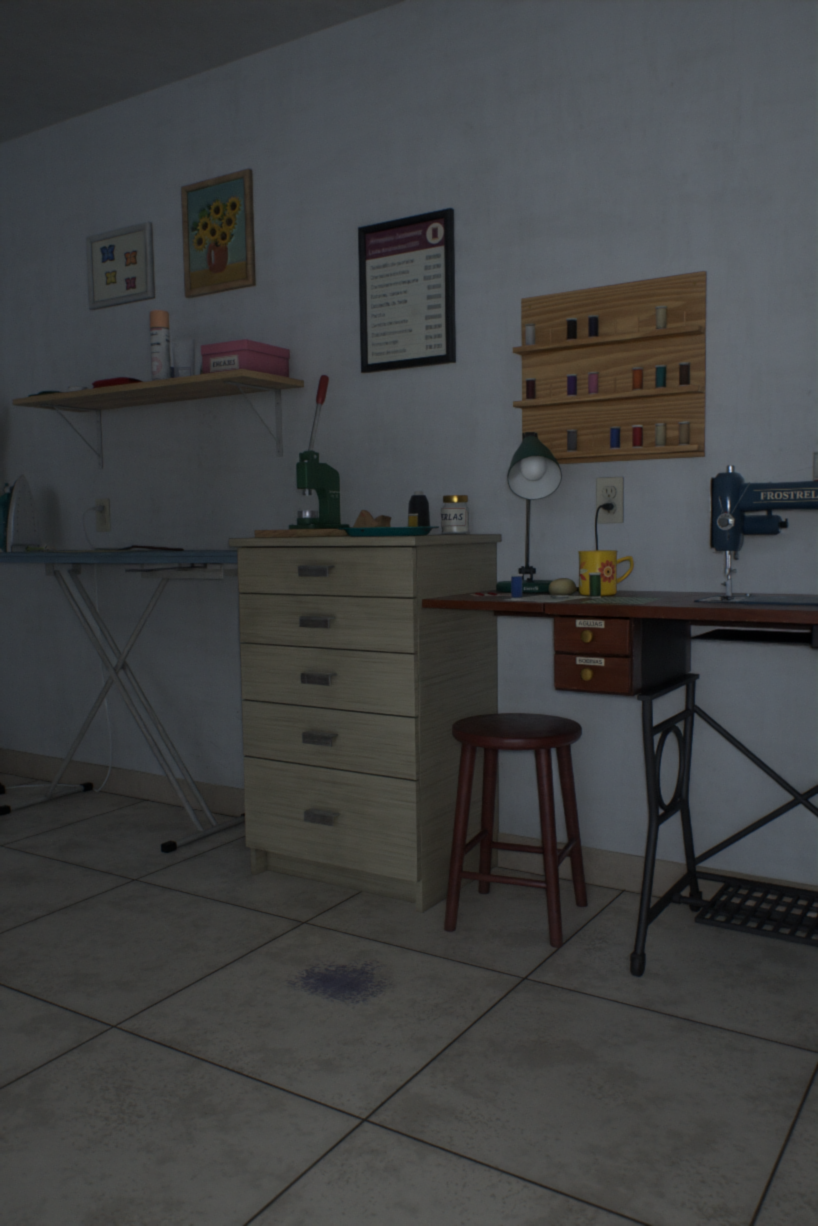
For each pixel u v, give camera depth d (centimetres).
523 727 228.5
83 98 325.3
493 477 264.7
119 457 340.7
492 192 258.6
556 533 256.2
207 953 218.0
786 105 219.2
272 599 253.9
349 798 245.5
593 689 203.4
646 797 248.6
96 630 353.6
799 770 228.4
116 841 298.0
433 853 242.2
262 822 261.5
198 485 322.0
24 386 364.6
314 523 262.4
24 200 356.9
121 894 254.3
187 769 334.4
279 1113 157.8
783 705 229.2
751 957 211.8
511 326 258.6
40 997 198.5
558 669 207.2
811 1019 185.0
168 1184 141.1
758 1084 163.9
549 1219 132.8
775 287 223.3
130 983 204.1
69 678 363.4
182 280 319.0
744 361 228.1
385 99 273.7
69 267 346.9
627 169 239.2
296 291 295.0
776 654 229.1
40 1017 190.3
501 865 271.1
